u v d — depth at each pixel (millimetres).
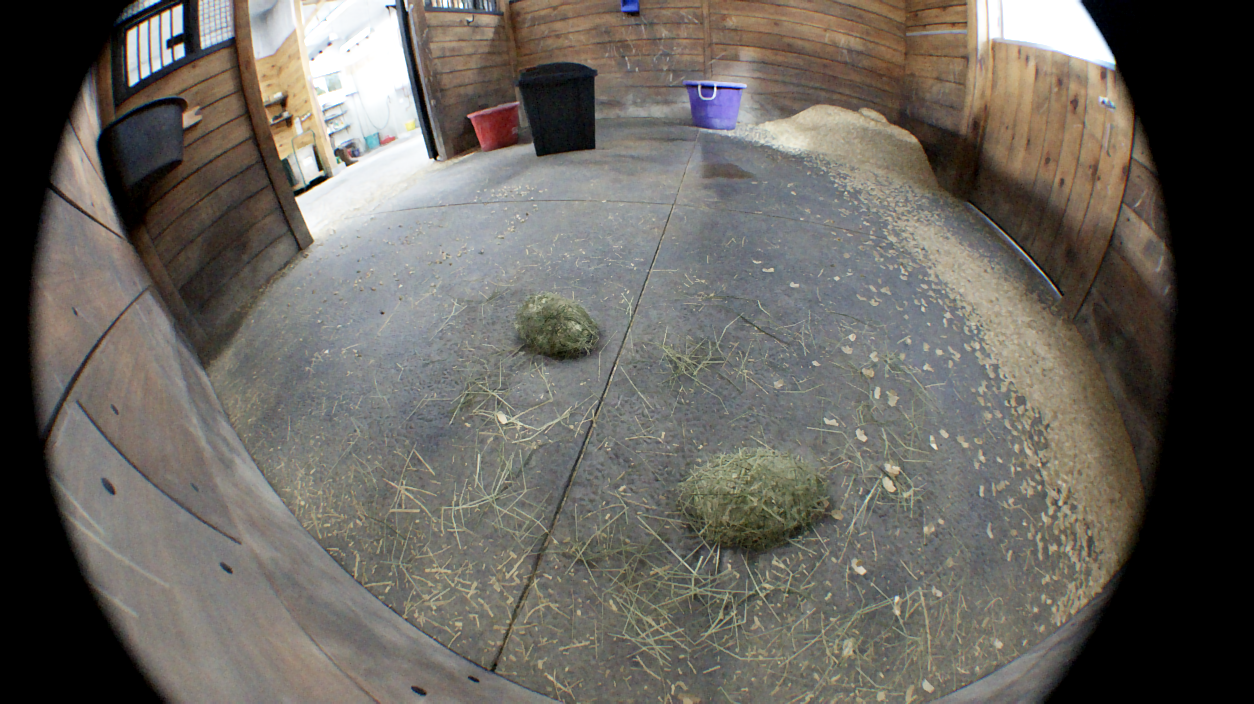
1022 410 282
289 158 3148
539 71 1335
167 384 184
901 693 99
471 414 458
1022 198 667
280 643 61
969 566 171
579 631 246
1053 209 446
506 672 208
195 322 677
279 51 2259
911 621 164
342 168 4325
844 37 1515
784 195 1011
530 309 577
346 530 316
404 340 602
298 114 3107
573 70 1353
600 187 1135
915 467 305
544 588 282
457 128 2124
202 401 324
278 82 2671
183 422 172
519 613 261
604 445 412
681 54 2143
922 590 184
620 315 598
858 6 1253
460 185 1428
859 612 201
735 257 715
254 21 1532
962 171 1100
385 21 4602
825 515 299
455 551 312
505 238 889
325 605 145
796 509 284
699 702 174
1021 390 310
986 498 222
